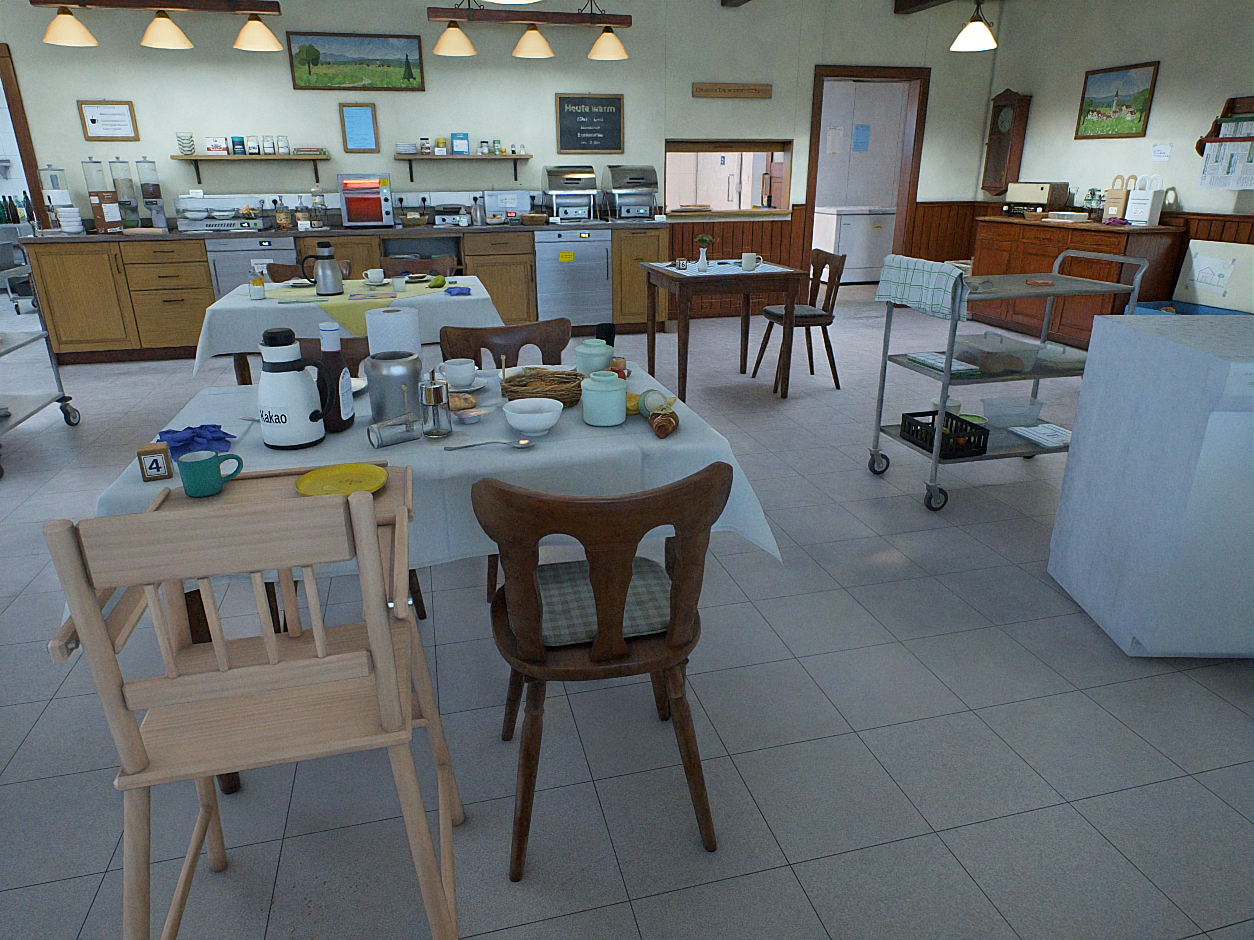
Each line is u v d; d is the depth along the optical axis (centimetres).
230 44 587.2
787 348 472.8
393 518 132.8
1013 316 669.6
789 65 691.6
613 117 669.1
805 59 693.2
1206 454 197.8
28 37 557.0
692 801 162.4
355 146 628.8
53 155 583.2
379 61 613.1
